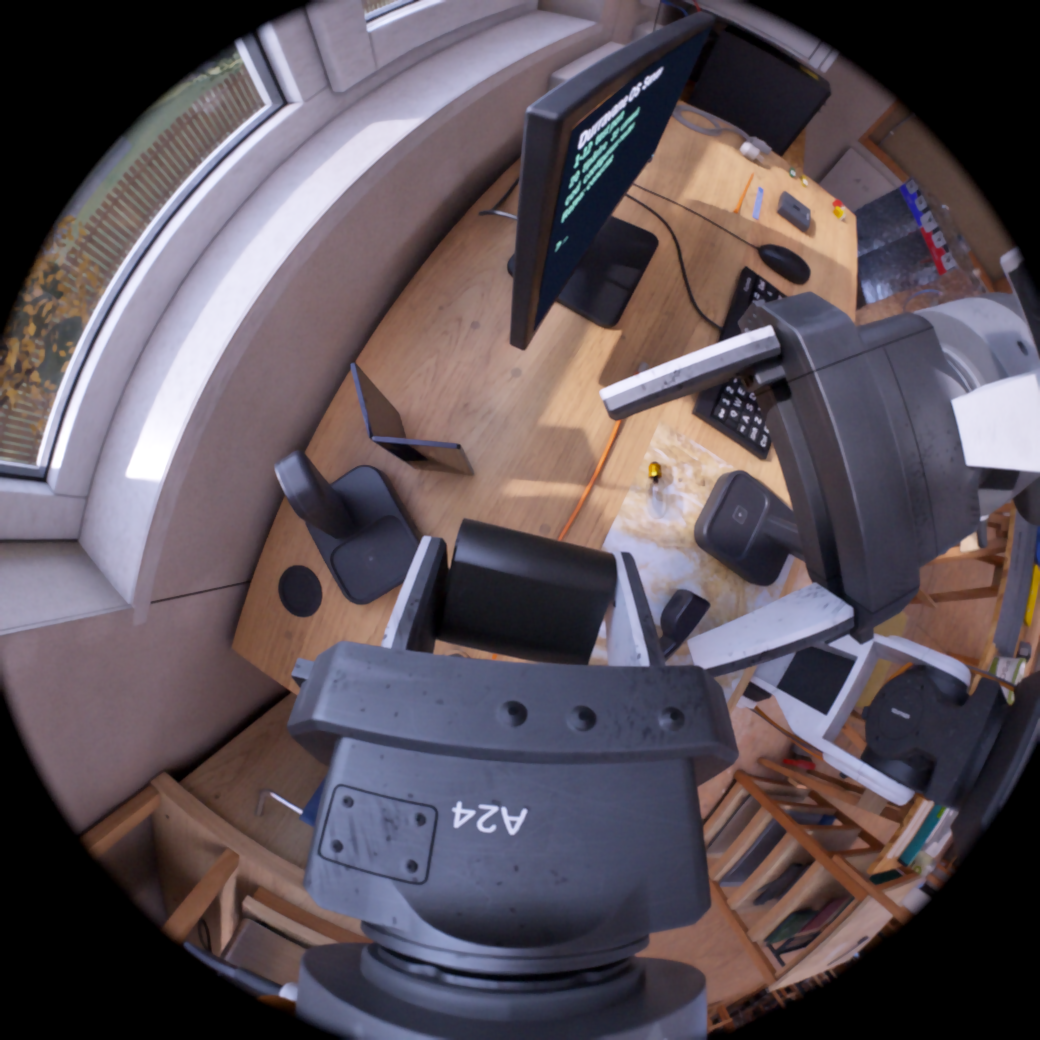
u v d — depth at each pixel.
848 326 0.080
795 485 0.129
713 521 0.442
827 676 0.406
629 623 0.115
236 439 0.314
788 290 0.499
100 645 0.186
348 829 0.053
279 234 0.247
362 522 0.410
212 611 0.371
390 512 0.413
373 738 0.069
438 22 0.201
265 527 0.438
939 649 1.359
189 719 0.357
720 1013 1.084
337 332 0.393
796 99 0.457
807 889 0.590
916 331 0.074
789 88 0.435
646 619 0.116
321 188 0.251
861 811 1.295
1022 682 0.124
